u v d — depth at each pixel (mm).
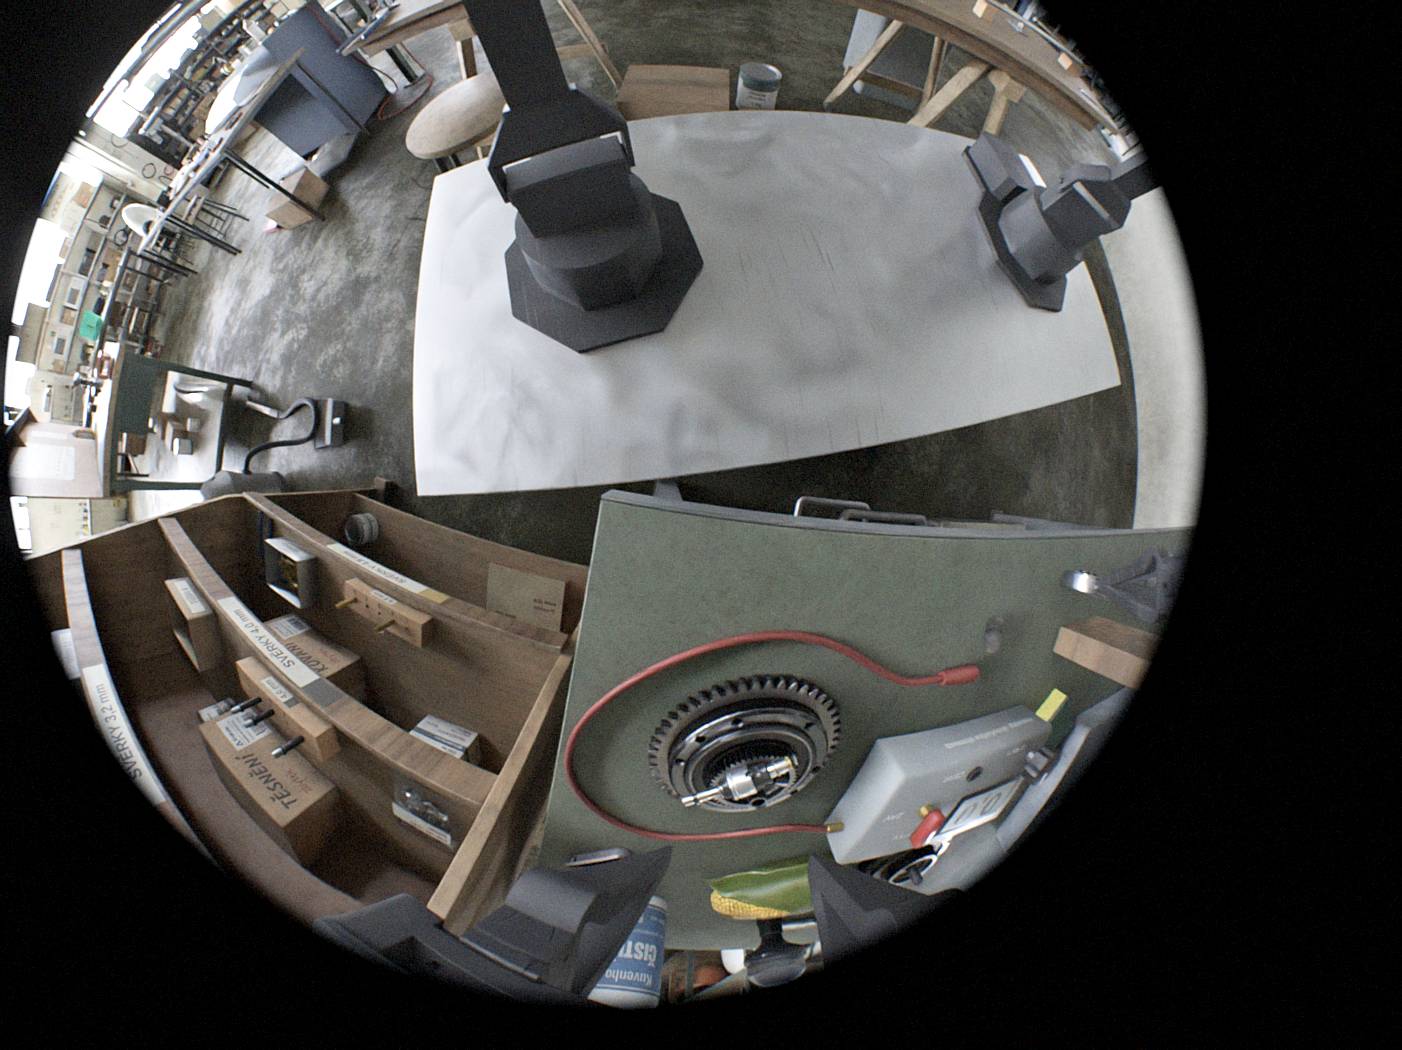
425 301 378
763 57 1142
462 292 369
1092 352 203
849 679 165
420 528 929
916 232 285
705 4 1287
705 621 192
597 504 1008
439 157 581
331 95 1137
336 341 1298
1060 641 108
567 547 1006
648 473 308
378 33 485
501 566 848
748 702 167
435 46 1697
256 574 570
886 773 114
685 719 175
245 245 1756
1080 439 654
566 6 775
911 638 160
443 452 346
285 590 500
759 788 120
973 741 100
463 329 361
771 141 330
